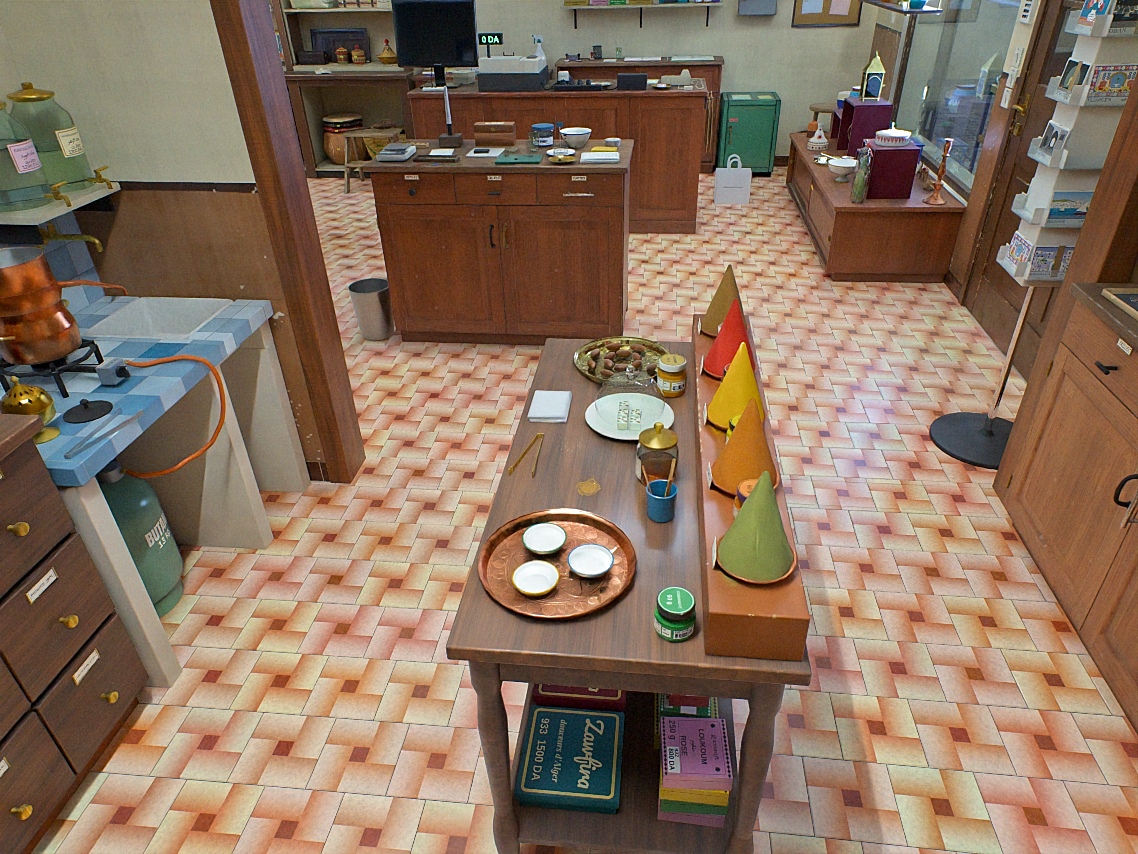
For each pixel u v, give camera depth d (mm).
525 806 1549
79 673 1759
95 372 1992
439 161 3416
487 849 1699
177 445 2365
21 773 1613
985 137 3952
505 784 1397
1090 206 2218
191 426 2318
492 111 5011
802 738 1916
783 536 1115
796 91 6497
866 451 2985
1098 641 1995
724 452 1307
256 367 2559
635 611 1211
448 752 1905
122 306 2460
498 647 1155
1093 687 2031
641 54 6473
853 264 4408
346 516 2715
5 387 1955
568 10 6357
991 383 3416
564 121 4995
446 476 2908
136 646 2010
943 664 2102
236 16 2043
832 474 2861
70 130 2160
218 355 2204
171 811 1796
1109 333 1998
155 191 2346
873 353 3693
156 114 2219
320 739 1946
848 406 3278
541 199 3401
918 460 2925
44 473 1634
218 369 2250
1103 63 2234
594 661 1139
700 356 1764
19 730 1603
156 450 2385
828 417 3206
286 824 1760
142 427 1894
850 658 2126
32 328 1874
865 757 1868
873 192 4313
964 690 2029
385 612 2313
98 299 2511
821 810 1758
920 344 3763
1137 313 1934
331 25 6611
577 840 1489
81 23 2109
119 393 1967
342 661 2158
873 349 3730
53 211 2082
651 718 1718
